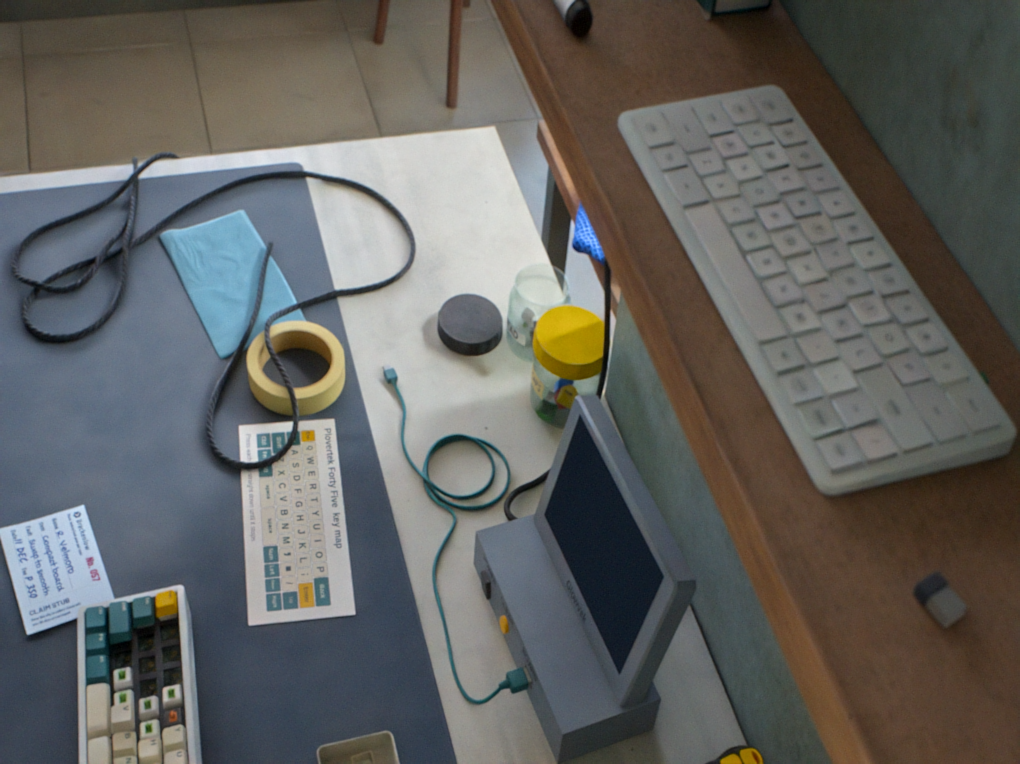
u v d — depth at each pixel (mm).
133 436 1079
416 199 1315
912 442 533
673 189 625
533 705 958
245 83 2797
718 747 957
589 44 713
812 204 623
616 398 1152
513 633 969
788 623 485
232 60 2844
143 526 1023
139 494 1042
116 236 1216
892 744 455
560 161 1379
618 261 609
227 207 1272
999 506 531
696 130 655
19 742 898
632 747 950
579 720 914
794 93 704
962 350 570
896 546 512
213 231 1245
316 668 960
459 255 1268
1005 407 568
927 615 492
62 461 1055
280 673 954
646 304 582
